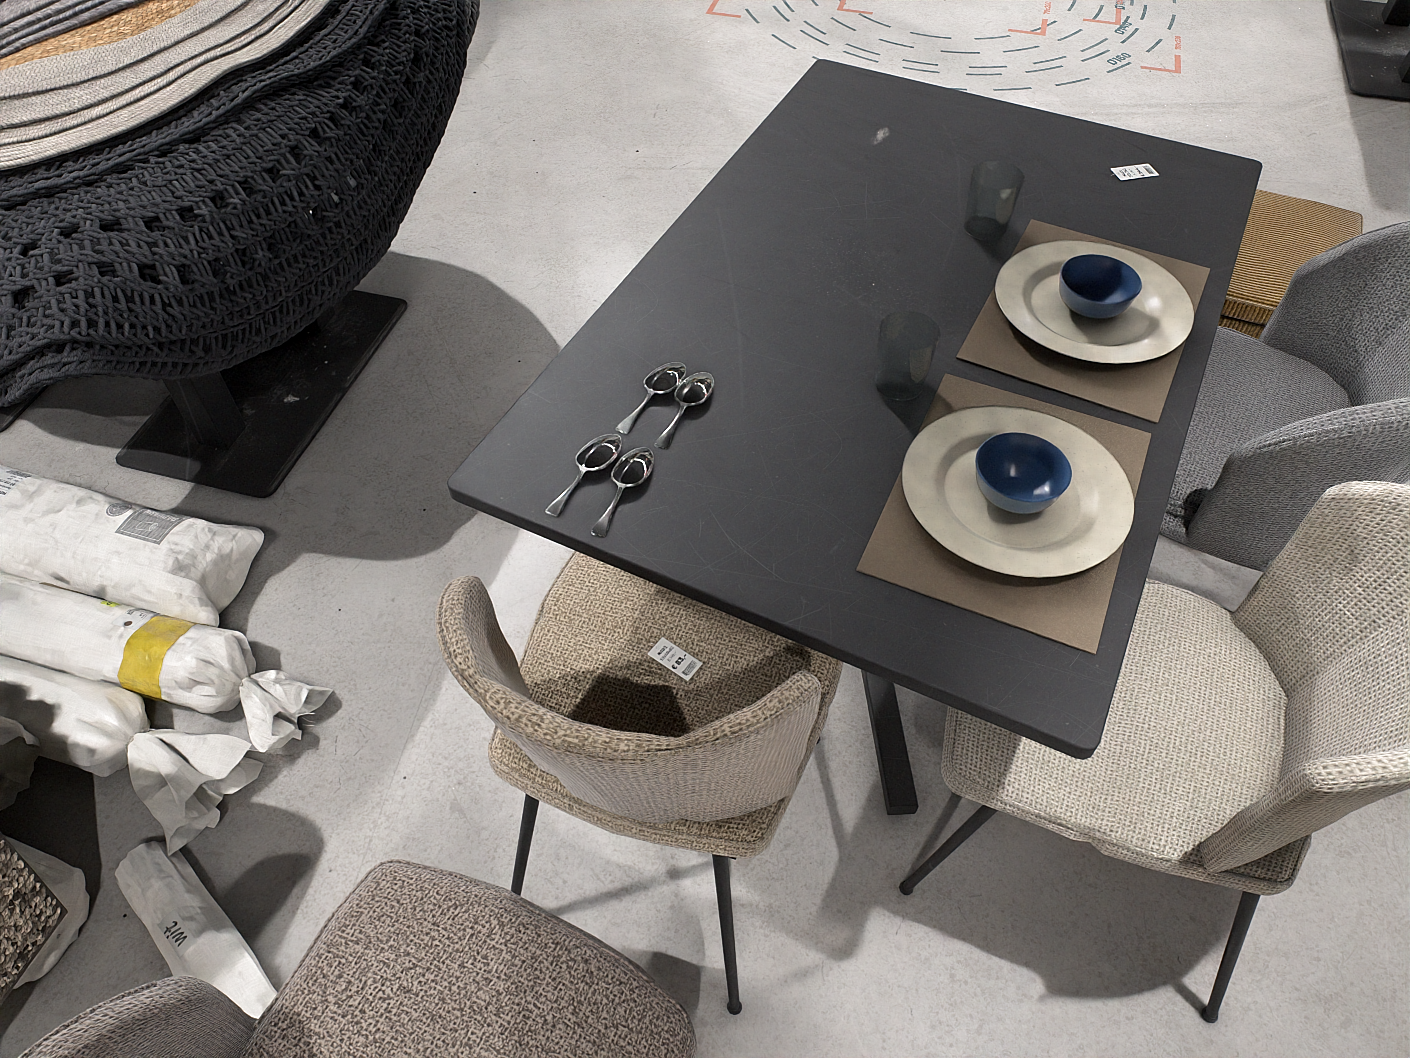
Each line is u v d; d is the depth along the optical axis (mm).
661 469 1258
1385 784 983
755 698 1375
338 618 2020
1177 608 1460
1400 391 1576
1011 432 1212
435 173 3014
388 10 1887
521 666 1419
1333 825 1743
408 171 1955
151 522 1935
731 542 1185
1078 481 1227
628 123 3186
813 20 3616
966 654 1088
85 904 1616
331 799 1781
